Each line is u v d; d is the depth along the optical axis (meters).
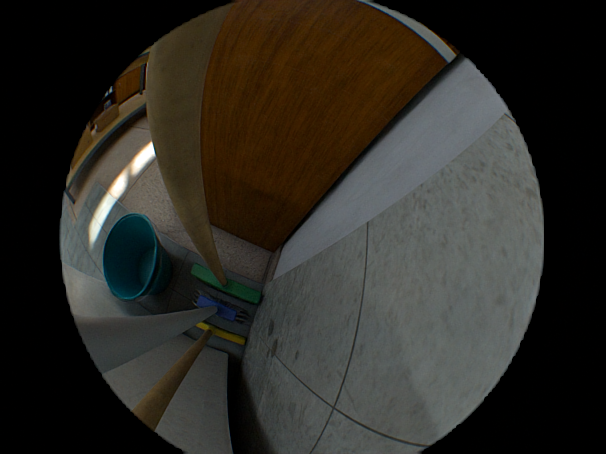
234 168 0.348
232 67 0.128
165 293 0.456
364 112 0.178
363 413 0.050
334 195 0.341
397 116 0.183
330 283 0.185
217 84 0.156
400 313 0.082
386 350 0.075
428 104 0.106
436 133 0.098
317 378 0.114
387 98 0.142
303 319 0.205
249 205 0.470
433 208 0.085
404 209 0.116
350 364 0.094
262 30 0.064
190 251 0.576
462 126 0.060
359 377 0.078
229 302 0.576
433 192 0.087
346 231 0.230
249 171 0.350
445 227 0.071
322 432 0.055
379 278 0.116
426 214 0.091
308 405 0.095
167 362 0.167
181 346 0.292
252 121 0.233
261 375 0.238
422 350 0.052
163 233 0.538
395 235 0.117
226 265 0.633
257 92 0.178
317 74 0.140
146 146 0.584
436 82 0.078
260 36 0.076
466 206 0.056
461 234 0.058
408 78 0.096
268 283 0.574
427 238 0.084
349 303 0.137
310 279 0.245
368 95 0.150
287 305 0.289
